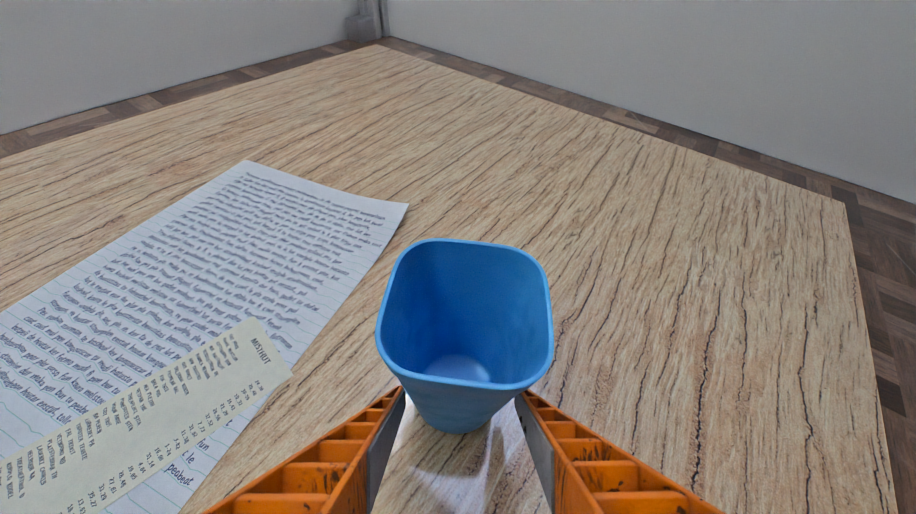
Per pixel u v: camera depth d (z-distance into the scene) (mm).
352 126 404
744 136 424
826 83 354
